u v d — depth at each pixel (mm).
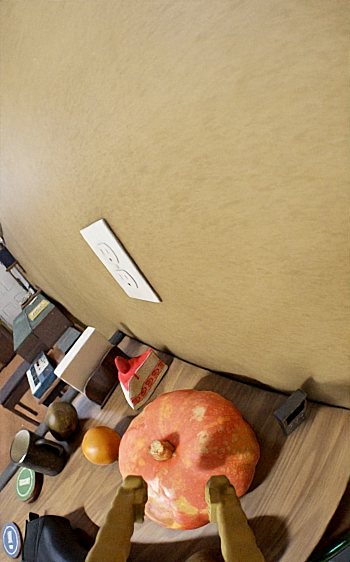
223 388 301
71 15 51
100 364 381
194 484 134
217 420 186
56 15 50
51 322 1185
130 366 340
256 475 173
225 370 304
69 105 108
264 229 106
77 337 1044
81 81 89
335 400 187
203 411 198
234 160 88
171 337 328
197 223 130
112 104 95
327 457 149
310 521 97
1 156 241
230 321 191
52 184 202
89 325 1047
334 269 95
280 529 104
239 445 161
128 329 478
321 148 62
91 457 226
